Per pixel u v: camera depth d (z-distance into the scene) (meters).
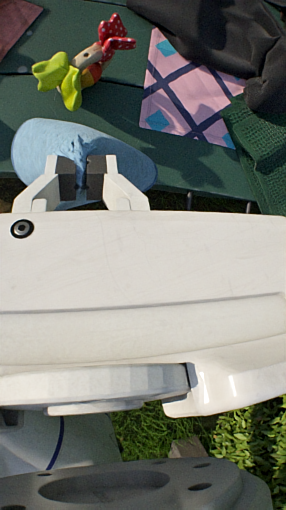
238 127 0.329
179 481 0.059
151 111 0.302
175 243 0.094
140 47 0.274
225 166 0.351
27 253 0.080
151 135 0.312
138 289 0.082
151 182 0.228
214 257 0.094
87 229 0.090
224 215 0.107
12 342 0.068
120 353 0.073
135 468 0.083
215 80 0.312
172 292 0.084
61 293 0.076
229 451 1.052
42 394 0.051
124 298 0.080
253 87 0.301
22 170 0.205
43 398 0.050
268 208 0.386
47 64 0.198
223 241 0.099
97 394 0.052
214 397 0.065
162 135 0.316
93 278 0.081
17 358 0.066
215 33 0.283
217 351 0.076
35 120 0.198
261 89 0.298
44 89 0.217
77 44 0.253
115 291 0.080
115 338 0.075
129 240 0.091
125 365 0.058
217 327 0.083
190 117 0.317
